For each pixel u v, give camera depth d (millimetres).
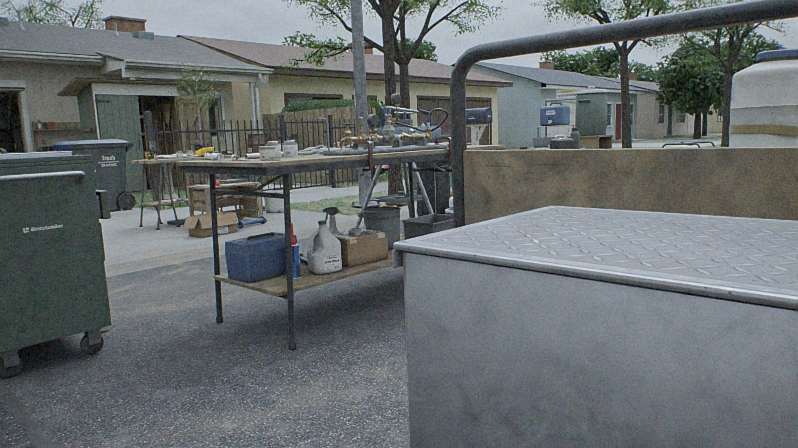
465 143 1247
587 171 1058
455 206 1268
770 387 472
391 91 8324
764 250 611
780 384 467
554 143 5031
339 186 10659
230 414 2039
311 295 3530
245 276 2803
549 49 1078
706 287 491
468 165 1239
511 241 714
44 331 2477
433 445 747
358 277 3932
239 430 1924
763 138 2611
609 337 562
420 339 737
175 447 1832
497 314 649
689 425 521
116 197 8238
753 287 478
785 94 2540
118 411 2094
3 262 2348
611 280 547
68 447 1857
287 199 2546
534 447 640
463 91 1229
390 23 8193
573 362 592
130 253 5035
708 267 549
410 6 13135
